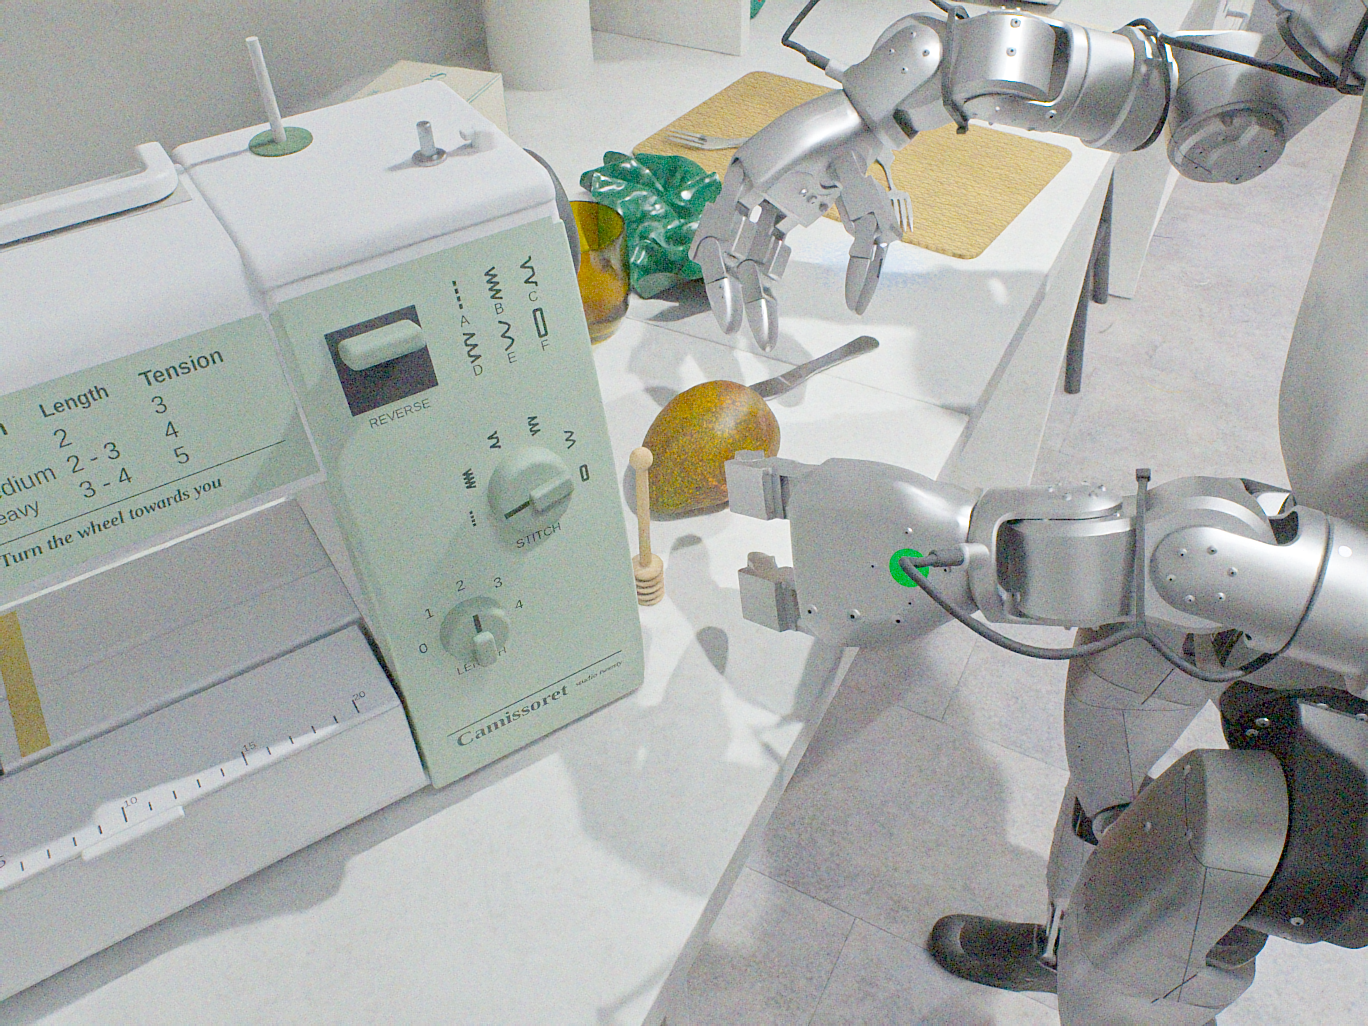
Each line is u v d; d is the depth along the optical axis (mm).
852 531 500
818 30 1275
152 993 497
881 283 894
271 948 511
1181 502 440
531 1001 490
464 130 447
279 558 568
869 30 1271
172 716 498
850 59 1214
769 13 1316
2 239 404
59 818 462
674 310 874
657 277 859
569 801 562
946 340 837
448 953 507
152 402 395
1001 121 650
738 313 685
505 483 467
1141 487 462
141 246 406
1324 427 518
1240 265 2260
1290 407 569
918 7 1318
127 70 898
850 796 1405
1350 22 575
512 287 446
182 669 518
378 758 519
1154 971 659
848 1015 1211
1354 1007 1204
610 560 530
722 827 549
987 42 623
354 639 528
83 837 456
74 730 494
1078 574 452
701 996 1230
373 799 534
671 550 686
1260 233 2346
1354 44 554
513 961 503
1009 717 1484
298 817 513
